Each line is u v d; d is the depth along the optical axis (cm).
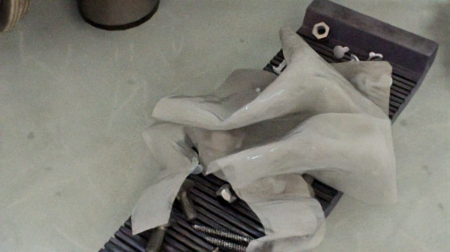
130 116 88.6
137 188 81.6
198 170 78.9
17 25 100.0
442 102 87.9
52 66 94.7
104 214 79.6
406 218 77.7
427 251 75.1
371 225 77.3
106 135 86.8
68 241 77.6
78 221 79.2
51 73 93.9
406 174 81.3
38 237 78.1
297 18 98.7
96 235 77.9
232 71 92.8
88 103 90.3
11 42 97.8
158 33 97.9
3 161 84.9
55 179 82.9
